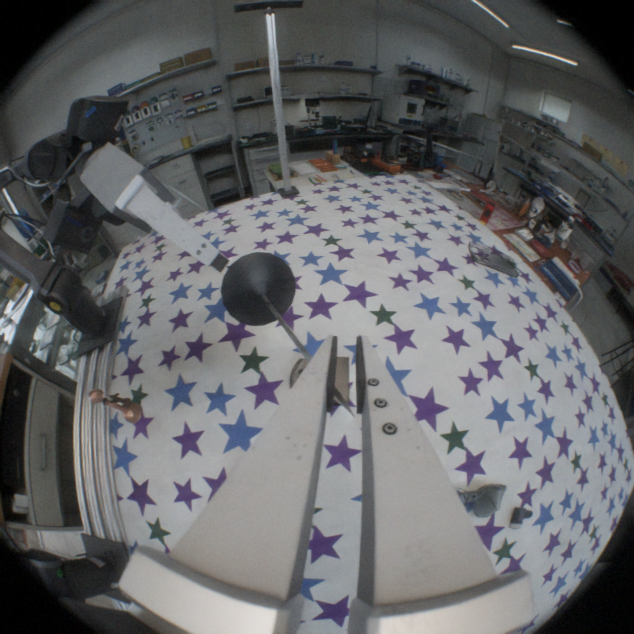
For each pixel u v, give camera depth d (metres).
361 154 2.366
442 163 1.245
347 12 0.862
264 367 0.317
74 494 0.445
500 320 0.344
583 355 0.270
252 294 0.177
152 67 0.848
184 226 0.140
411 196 0.638
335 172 1.003
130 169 0.120
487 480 0.194
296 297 0.393
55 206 0.104
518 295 0.380
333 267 0.435
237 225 0.554
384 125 2.145
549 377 0.263
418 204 0.604
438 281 0.406
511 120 1.984
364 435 0.058
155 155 1.684
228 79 1.299
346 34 1.143
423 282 0.405
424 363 0.309
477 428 0.241
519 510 0.141
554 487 0.147
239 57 1.166
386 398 0.057
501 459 0.206
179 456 0.235
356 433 0.258
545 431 0.210
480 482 0.195
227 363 0.322
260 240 0.502
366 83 1.759
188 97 1.263
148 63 0.782
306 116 2.004
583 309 1.304
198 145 1.573
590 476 0.120
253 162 1.827
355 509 0.200
